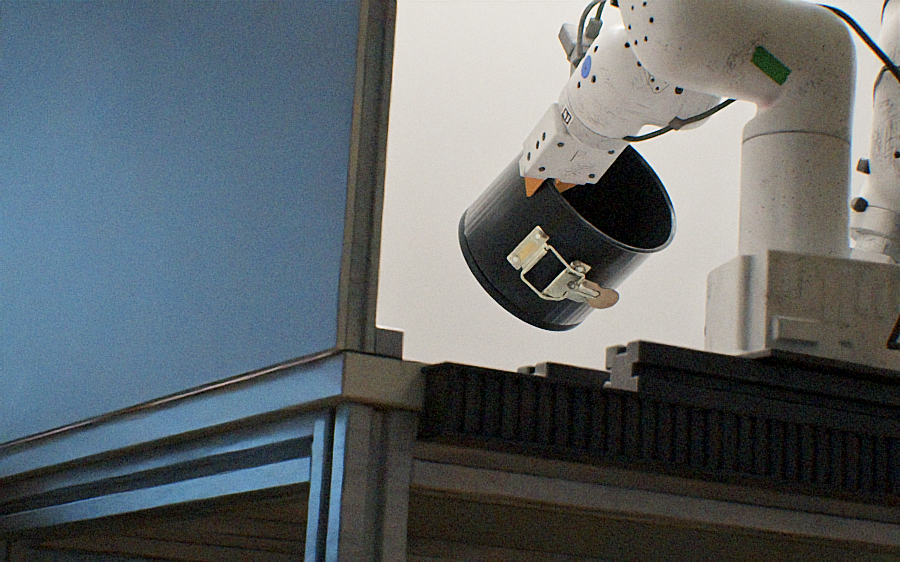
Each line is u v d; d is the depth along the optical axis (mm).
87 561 1976
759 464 1308
